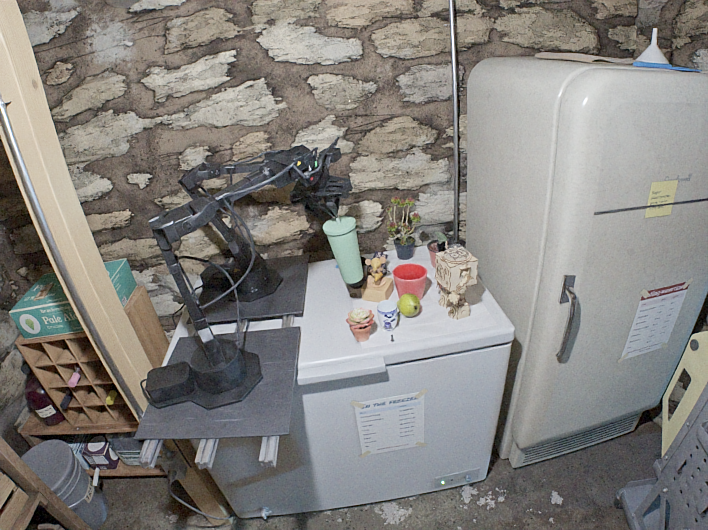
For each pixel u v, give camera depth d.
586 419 1.337
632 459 1.470
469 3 1.278
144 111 1.351
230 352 0.947
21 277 1.588
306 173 0.876
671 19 1.176
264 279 1.330
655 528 1.098
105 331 0.932
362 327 1.092
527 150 1.045
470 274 1.064
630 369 1.230
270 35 1.271
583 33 1.351
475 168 1.452
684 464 0.929
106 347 0.940
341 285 1.384
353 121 1.468
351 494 1.429
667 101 0.771
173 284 1.705
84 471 1.436
